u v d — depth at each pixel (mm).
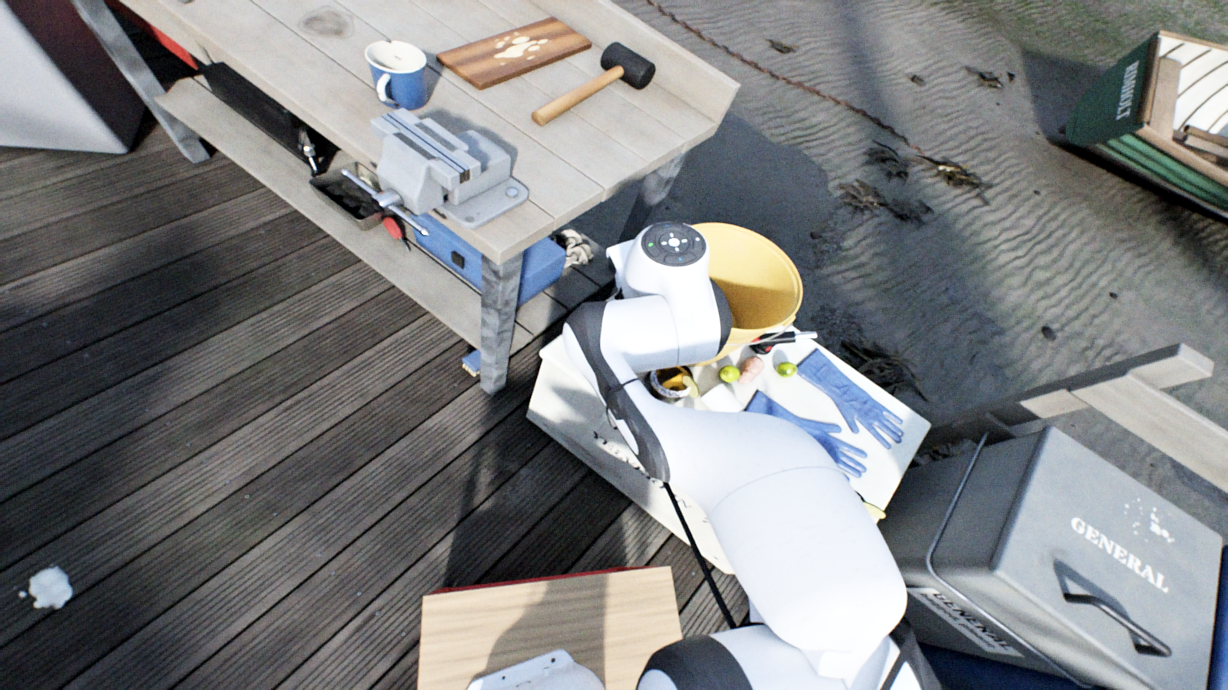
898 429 1142
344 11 942
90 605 1092
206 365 1372
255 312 1474
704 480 396
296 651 1128
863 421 1131
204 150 1657
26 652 1038
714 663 314
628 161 919
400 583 1231
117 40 1306
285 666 1112
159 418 1287
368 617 1185
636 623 906
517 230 783
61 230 1465
